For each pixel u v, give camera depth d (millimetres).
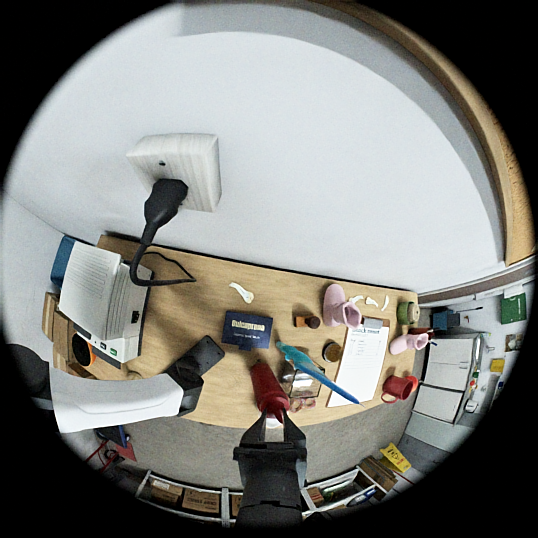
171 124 88
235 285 386
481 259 143
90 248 199
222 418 268
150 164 98
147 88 50
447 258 202
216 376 311
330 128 85
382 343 400
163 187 112
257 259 410
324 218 198
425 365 1203
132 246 368
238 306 377
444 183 79
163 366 291
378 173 109
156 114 75
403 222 159
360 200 150
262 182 155
